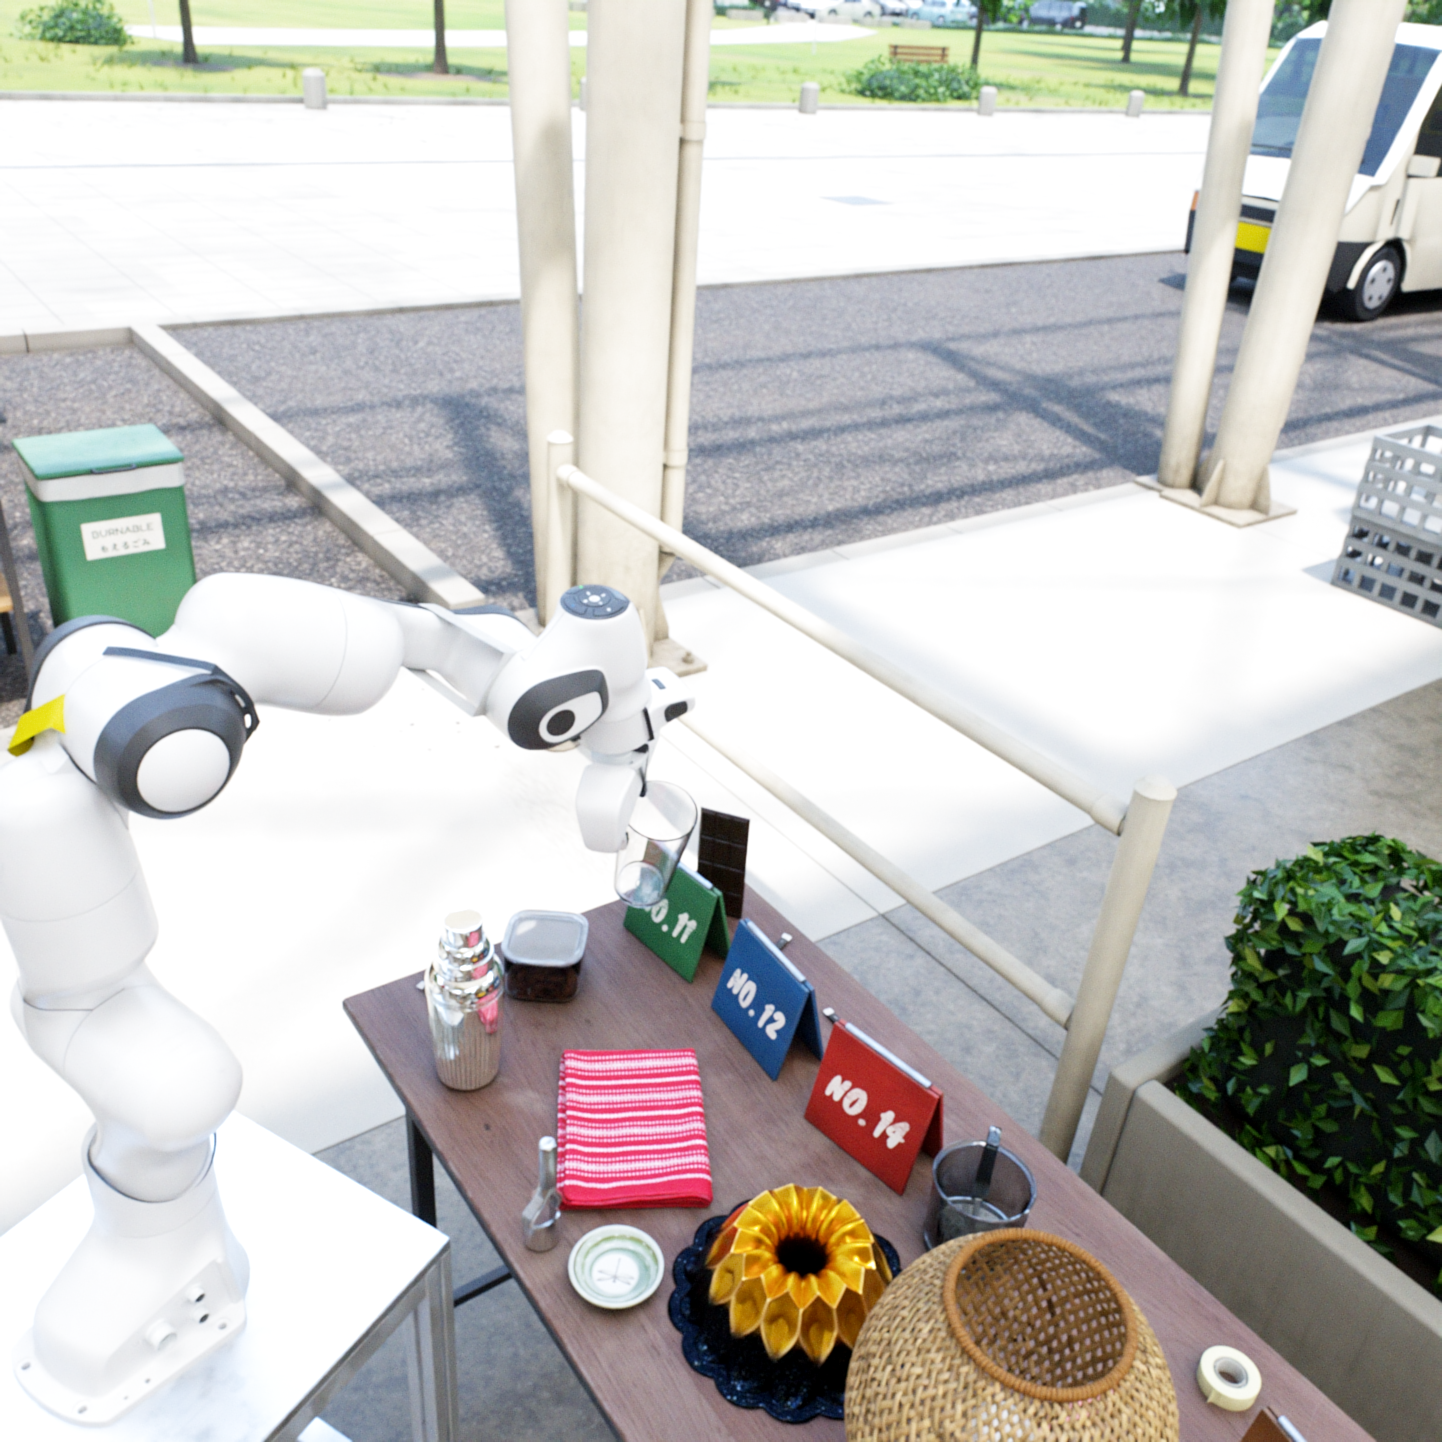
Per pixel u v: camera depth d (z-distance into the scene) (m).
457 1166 1.443
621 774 1.390
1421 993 1.670
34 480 3.379
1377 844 1.934
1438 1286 1.736
